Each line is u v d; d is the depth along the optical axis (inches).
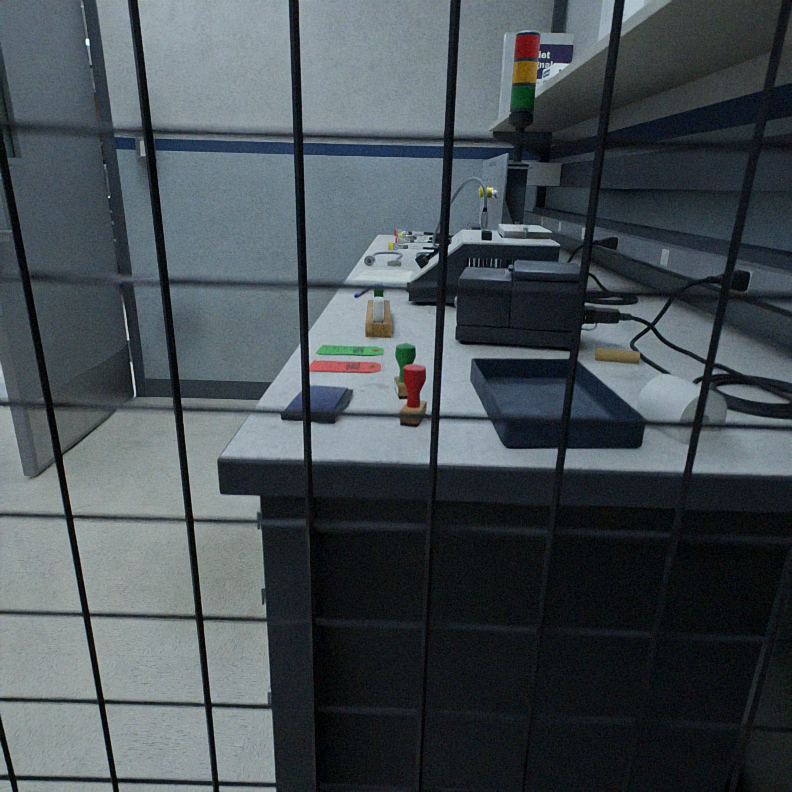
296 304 117.28
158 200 8.19
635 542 22.58
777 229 38.49
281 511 21.93
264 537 22.31
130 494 86.00
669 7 30.27
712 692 26.66
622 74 48.14
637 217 62.29
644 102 61.55
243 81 104.59
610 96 7.63
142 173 109.98
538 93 60.17
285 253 114.09
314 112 105.91
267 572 22.82
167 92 105.46
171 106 106.18
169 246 114.20
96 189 106.43
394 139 7.95
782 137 33.51
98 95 105.46
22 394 86.05
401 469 20.38
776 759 37.18
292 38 7.49
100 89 105.14
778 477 20.19
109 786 45.11
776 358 34.20
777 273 32.29
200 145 108.17
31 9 87.20
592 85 53.56
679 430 22.09
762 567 24.49
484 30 101.18
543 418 9.23
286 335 119.40
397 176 109.06
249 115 106.34
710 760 27.96
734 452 21.82
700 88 49.59
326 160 108.46
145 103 7.78
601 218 70.45
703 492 20.38
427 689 27.02
